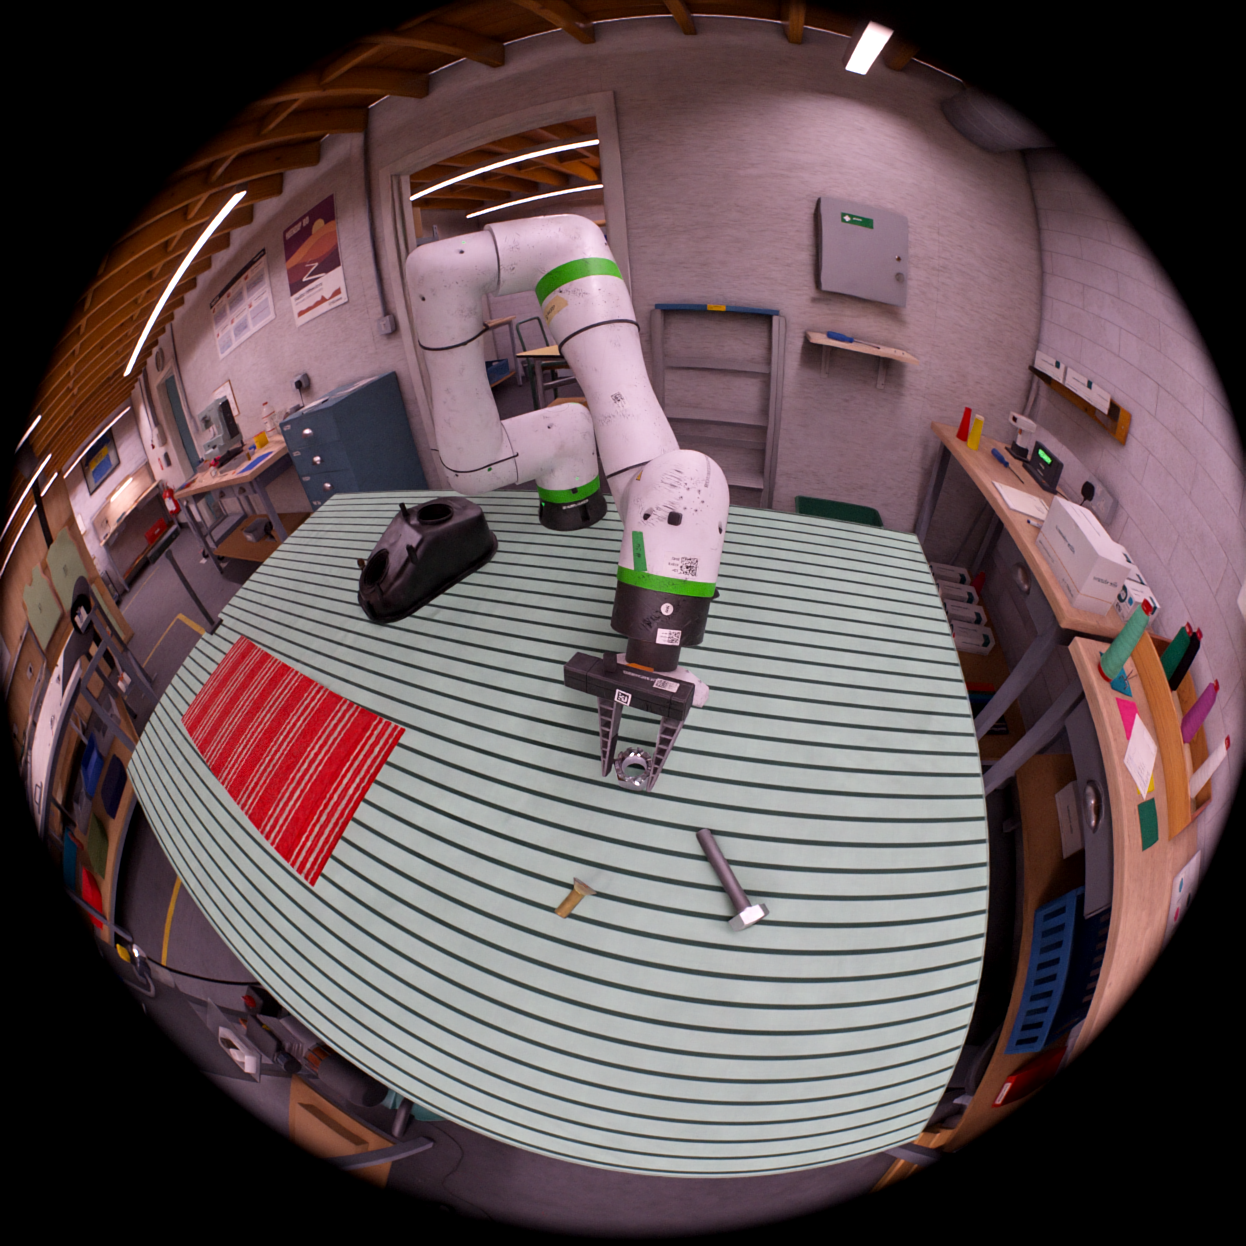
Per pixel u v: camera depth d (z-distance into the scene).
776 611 0.713
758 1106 0.190
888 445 1.400
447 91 0.542
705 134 0.736
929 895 0.348
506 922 0.388
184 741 0.529
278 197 0.806
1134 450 0.445
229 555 2.219
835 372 1.281
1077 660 0.450
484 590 0.801
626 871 0.435
